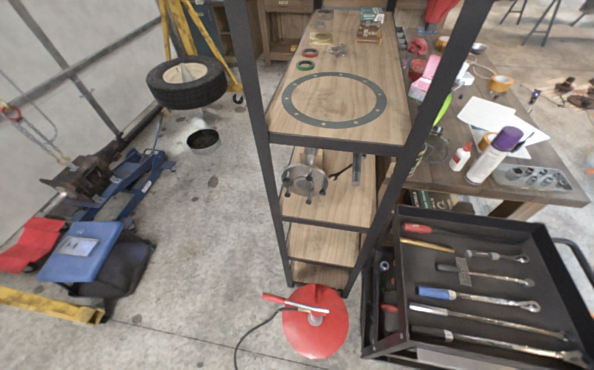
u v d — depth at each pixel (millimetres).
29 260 1621
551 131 2487
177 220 1889
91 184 1560
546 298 751
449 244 872
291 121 594
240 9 376
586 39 3970
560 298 750
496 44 3915
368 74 741
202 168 2248
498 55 3654
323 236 1226
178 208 1962
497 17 4743
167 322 1433
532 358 656
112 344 1368
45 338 1394
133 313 1469
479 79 1459
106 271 1568
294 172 805
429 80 1335
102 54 2271
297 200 907
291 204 896
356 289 1531
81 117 2196
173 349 1347
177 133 2593
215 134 2524
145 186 1981
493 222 886
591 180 2061
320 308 917
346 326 1078
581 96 2865
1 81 1657
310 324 1082
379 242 1106
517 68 3376
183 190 2082
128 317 1455
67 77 2011
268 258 1675
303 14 3468
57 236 1740
